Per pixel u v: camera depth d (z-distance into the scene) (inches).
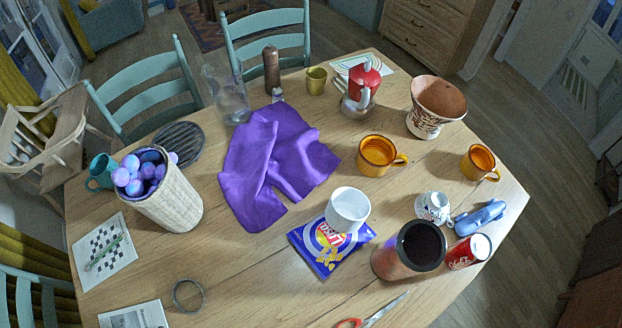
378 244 20.79
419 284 18.65
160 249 19.57
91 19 75.74
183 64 31.08
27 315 12.85
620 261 21.82
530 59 84.26
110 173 20.65
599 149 63.15
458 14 57.87
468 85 81.24
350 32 96.11
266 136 26.45
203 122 28.00
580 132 73.55
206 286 18.18
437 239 14.84
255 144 25.82
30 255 23.02
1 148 20.15
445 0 58.31
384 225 21.79
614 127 52.33
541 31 71.89
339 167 25.13
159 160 17.63
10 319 11.16
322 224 20.10
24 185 32.62
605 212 49.80
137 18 91.49
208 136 26.86
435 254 14.70
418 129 26.37
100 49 89.51
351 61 35.35
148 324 15.42
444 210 20.92
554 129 72.33
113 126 29.53
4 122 21.58
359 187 23.93
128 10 85.50
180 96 72.17
